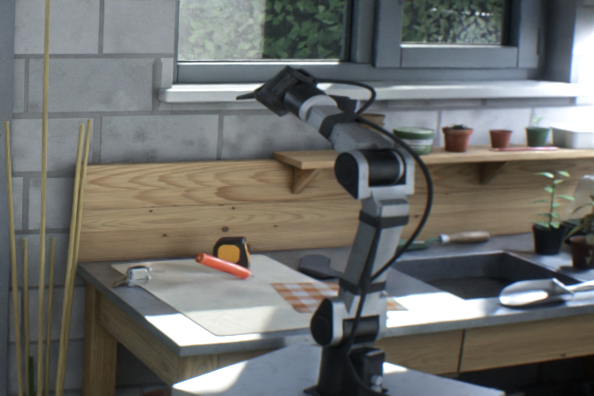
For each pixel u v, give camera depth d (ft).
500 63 9.274
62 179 8.166
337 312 5.483
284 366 6.046
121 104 8.194
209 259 7.559
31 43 7.966
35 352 8.310
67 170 8.168
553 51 9.372
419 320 6.801
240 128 8.455
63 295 8.298
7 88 7.933
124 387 8.538
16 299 7.915
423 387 5.698
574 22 9.109
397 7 8.949
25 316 8.133
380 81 9.078
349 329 5.512
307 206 8.535
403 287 7.536
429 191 5.161
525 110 9.087
